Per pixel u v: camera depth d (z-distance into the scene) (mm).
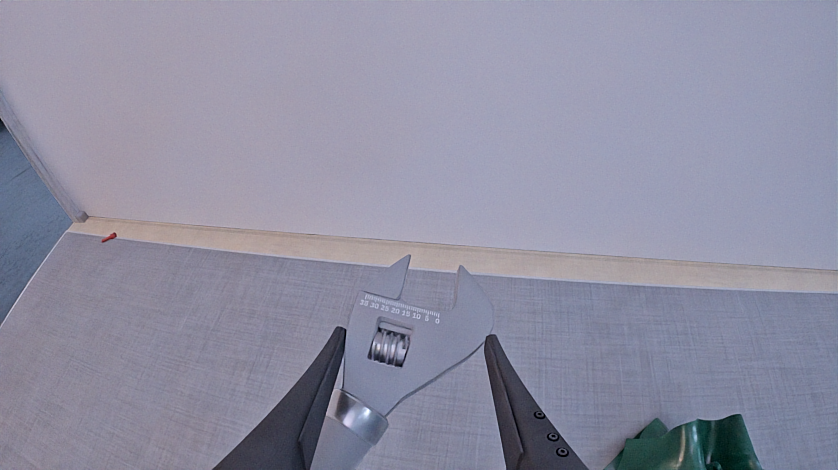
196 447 366
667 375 378
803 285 422
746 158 348
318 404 116
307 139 443
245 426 383
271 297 497
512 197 456
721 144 346
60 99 443
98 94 430
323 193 503
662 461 273
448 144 418
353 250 541
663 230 448
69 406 392
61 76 412
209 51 372
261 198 529
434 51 344
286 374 423
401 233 534
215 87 405
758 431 313
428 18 322
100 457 350
